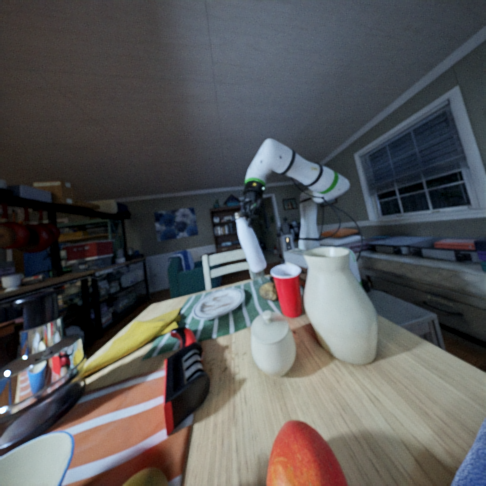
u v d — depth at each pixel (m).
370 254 1.387
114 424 0.195
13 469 0.136
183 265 2.014
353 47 0.989
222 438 0.165
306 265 0.403
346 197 2.448
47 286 1.192
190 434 0.173
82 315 1.567
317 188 0.607
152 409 0.205
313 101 1.378
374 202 2.036
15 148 1.316
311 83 1.194
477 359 0.739
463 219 1.215
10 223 1.169
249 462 0.144
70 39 0.733
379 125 1.783
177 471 0.145
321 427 0.160
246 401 0.197
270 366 0.206
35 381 0.201
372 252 1.442
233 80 1.065
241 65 0.979
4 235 1.148
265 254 4.915
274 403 0.189
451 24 0.956
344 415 0.166
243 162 2.326
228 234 3.296
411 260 1.065
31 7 0.625
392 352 0.228
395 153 1.683
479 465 0.111
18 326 0.913
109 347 0.367
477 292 0.764
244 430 0.168
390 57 1.098
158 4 0.675
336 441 0.148
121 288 2.043
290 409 0.180
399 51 1.067
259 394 0.203
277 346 0.212
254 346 0.228
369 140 1.929
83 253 1.601
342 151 2.375
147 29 0.745
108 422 0.199
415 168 1.536
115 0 0.644
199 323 0.400
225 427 0.174
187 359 0.249
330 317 0.224
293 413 0.176
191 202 3.238
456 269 0.833
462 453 0.128
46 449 0.144
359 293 0.228
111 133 1.337
